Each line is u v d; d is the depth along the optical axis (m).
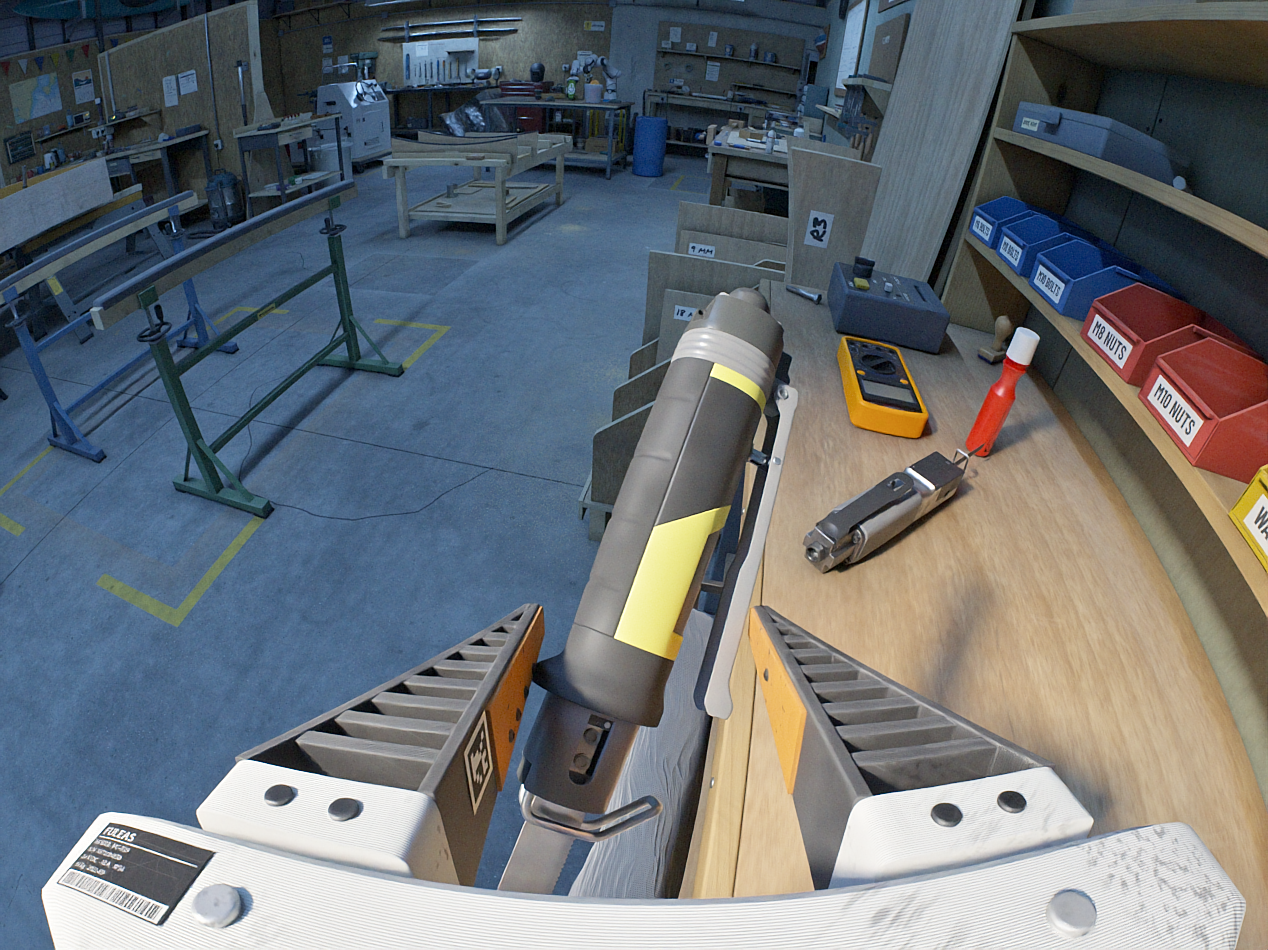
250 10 3.131
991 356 0.800
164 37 3.242
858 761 0.078
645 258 3.570
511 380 2.272
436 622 1.367
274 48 6.973
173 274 1.206
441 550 1.552
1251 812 0.256
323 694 1.166
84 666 1.058
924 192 1.124
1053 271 0.545
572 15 6.521
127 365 1.889
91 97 4.254
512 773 1.092
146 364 2.236
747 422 0.154
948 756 0.077
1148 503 0.527
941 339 0.785
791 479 0.539
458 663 0.112
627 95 7.174
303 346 2.409
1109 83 0.588
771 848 0.281
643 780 0.347
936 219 1.032
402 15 6.695
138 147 3.439
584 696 0.125
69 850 0.711
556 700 0.131
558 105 5.144
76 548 1.342
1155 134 0.503
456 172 5.667
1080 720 0.342
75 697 0.986
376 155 5.870
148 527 1.464
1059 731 0.336
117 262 2.868
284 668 1.198
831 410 0.645
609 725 0.130
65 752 0.873
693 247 1.912
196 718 1.046
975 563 0.468
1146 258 0.550
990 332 0.918
